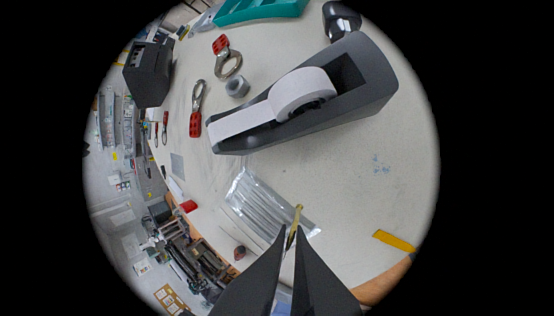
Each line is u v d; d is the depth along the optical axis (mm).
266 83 122
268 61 113
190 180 249
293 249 149
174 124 253
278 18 84
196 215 277
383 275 507
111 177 1155
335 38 56
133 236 1813
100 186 939
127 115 1034
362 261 95
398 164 67
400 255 59
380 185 82
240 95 133
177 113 238
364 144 86
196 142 208
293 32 86
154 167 1869
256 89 129
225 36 121
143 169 1622
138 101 211
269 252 56
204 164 206
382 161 78
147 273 1308
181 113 226
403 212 65
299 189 129
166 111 260
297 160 124
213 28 138
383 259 76
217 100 163
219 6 102
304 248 57
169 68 202
